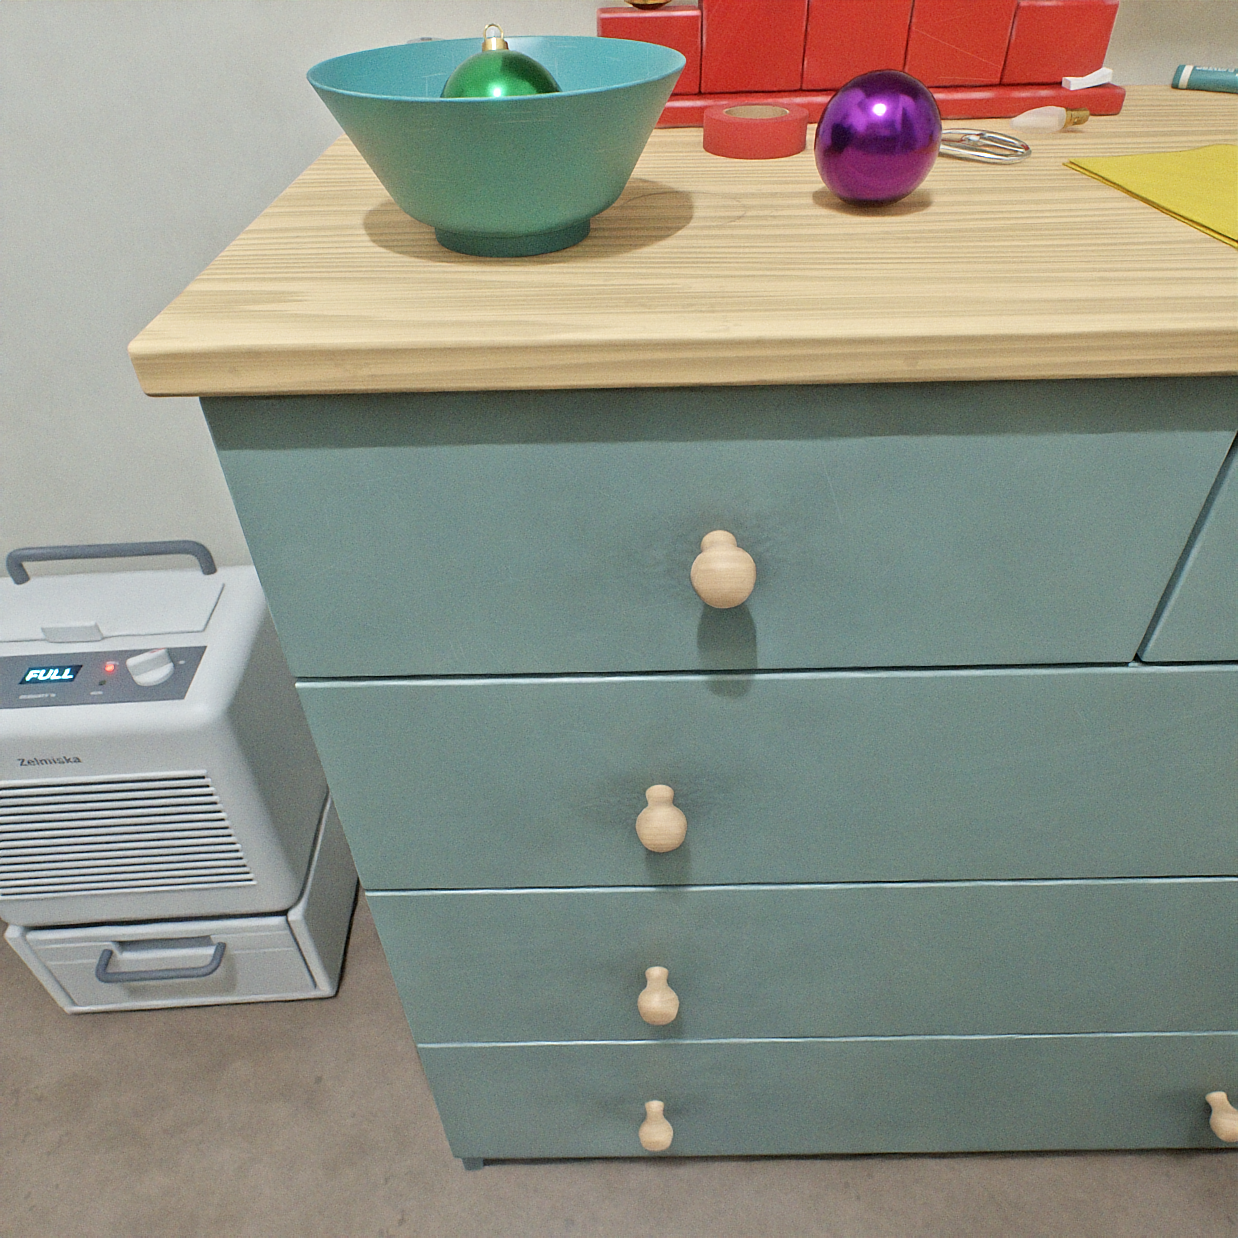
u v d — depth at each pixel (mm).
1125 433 367
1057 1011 666
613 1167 899
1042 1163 894
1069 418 363
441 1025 674
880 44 571
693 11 557
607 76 426
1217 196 436
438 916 583
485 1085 737
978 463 376
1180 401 358
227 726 766
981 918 588
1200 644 440
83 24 646
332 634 432
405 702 461
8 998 1047
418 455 372
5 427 846
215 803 805
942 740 481
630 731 476
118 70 664
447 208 366
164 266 753
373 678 456
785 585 415
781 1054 706
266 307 354
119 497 894
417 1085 964
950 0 557
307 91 673
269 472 376
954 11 561
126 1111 949
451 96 372
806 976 633
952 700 463
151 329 339
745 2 554
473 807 514
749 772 497
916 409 360
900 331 327
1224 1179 880
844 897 572
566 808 515
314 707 463
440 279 375
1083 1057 713
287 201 470
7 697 753
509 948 608
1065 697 462
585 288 363
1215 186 450
